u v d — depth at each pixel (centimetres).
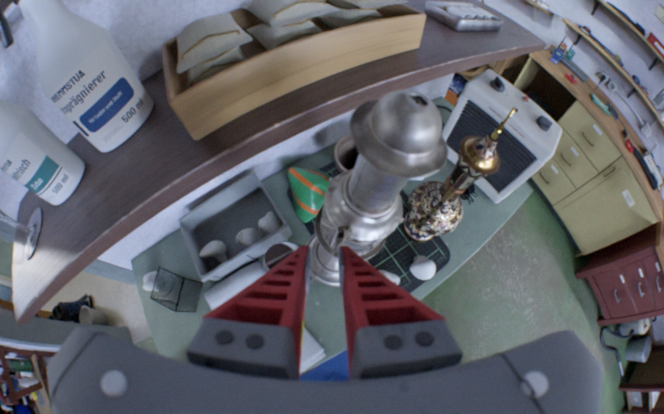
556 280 121.6
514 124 36.0
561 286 119.1
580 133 92.9
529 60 102.6
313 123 19.0
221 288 42.6
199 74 16.2
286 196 55.5
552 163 123.6
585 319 103.6
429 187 40.1
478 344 109.5
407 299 6.4
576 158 102.9
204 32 13.5
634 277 65.3
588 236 109.9
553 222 141.7
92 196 14.5
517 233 139.4
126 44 16.9
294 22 16.7
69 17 5.8
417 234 48.7
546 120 32.9
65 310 80.2
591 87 89.7
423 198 39.5
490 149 23.9
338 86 18.8
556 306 113.1
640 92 48.0
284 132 18.0
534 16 97.2
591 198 100.3
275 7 15.0
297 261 9.3
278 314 6.0
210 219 51.7
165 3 16.3
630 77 52.1
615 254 87.3
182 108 13.4
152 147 16.5
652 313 44.5
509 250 134.4
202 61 13.5
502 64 114.2
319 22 24.3
